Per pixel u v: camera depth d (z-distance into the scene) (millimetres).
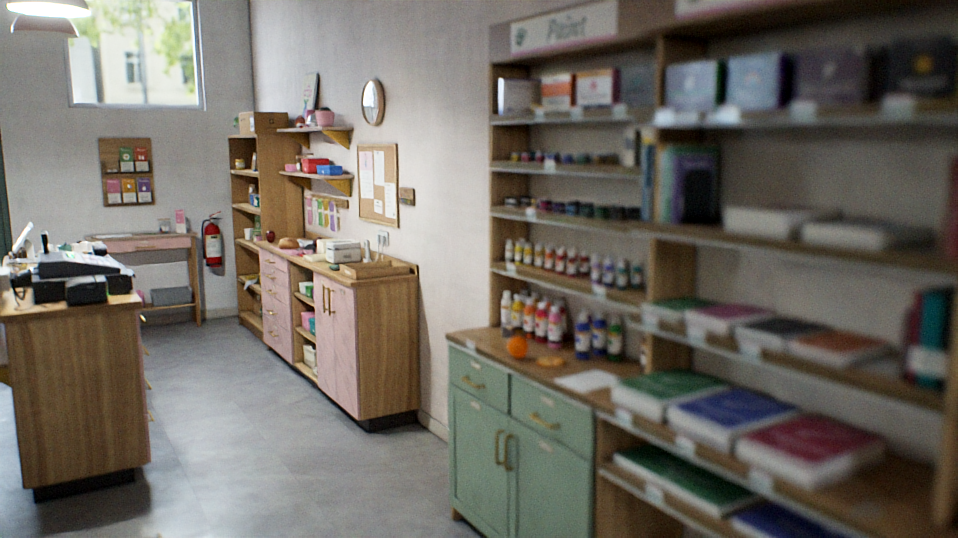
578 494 2450
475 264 3737
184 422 4482
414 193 4251
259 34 6683
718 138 2342
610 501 2422
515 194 3232
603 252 2869
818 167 2054
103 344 3507
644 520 2518
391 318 4268
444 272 4032
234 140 6598
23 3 3456
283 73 6178
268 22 6413
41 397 3405
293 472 3800
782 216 1866
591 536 2433
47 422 3432
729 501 2031
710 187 2247
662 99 2288
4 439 4234
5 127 6047
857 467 1827
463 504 3165
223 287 7126
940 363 1590
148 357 5837
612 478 2316
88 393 3504
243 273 6807
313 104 5459
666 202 2210
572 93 2769
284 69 6145
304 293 5139
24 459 3405
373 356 4243
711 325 2096
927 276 1533
